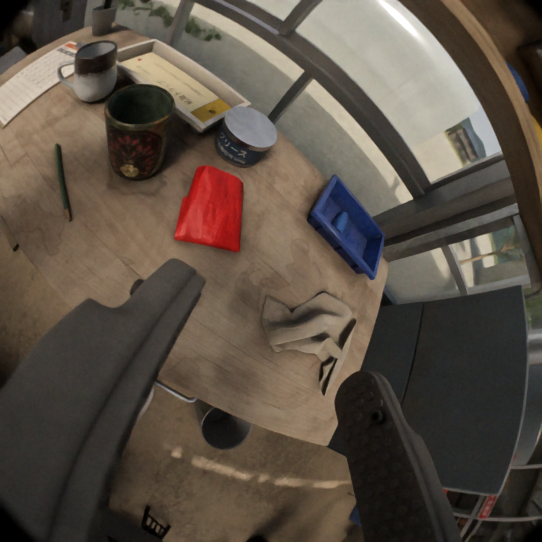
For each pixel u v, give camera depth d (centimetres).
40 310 60.7
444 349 53.7
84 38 17.7
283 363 32.6
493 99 10.9
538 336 32.8
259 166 38.2
